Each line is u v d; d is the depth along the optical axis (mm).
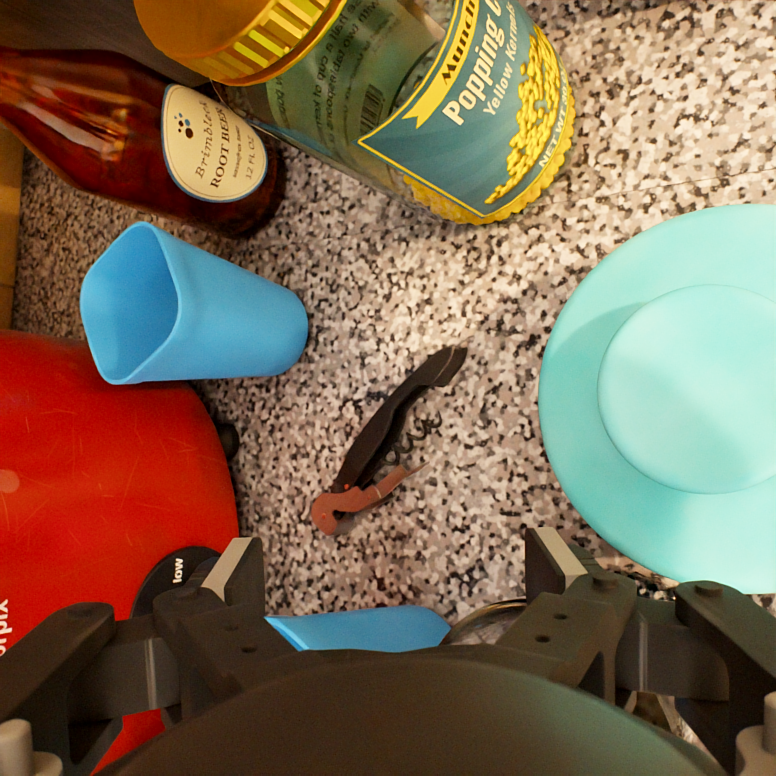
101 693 135
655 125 299
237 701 62
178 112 344
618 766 54
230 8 192
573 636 111
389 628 297
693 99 291
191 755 56
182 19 203
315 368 390
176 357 323
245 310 343
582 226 313
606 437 225
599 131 312
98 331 344
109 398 359
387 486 344
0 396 312
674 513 213
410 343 358
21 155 570
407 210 365
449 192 285
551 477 313
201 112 357
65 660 120
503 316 331
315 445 387
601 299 233
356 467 354
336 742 52
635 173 302
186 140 348
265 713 58
